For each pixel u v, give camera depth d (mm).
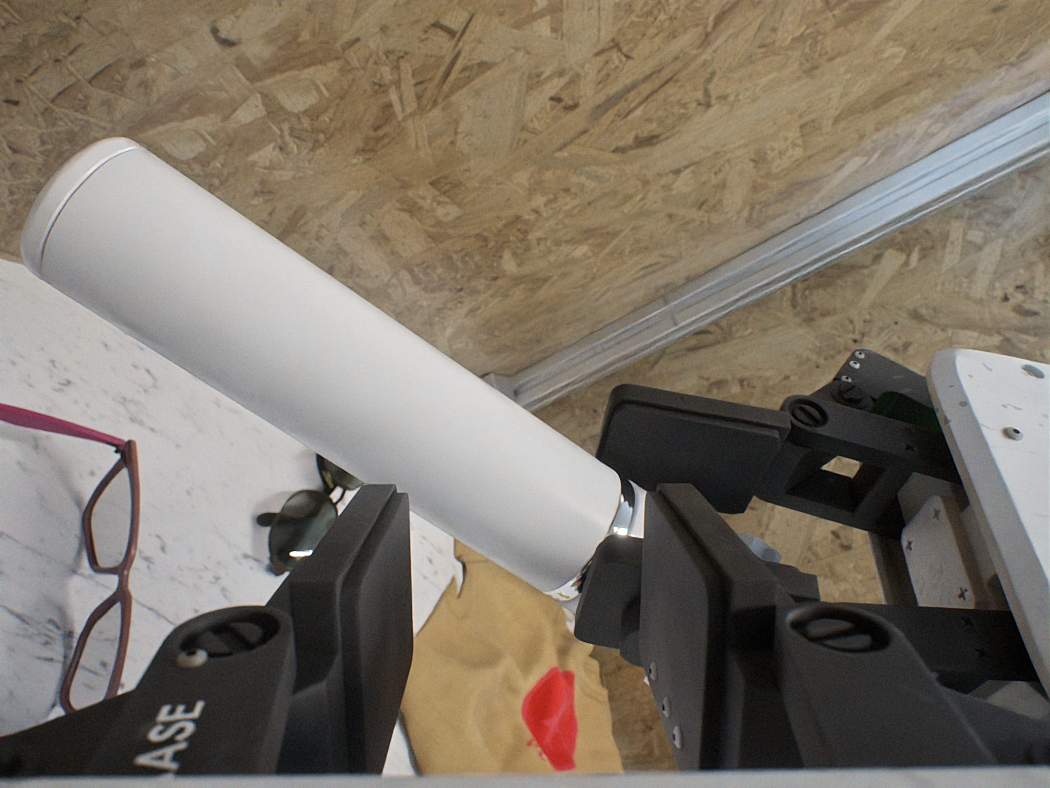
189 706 55
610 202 530
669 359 753
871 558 628
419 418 131
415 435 131
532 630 652
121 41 293
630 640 126
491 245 536
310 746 68
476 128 411
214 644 65
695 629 80
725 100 457
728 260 694
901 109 530
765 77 447
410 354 135
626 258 623
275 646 64
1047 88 565
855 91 490
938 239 634
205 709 54
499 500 136
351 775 78
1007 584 118
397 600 99
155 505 407
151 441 422
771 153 534
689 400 153
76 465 377
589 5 352
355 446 132
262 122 358
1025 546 119
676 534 90
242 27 305
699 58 412
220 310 122
